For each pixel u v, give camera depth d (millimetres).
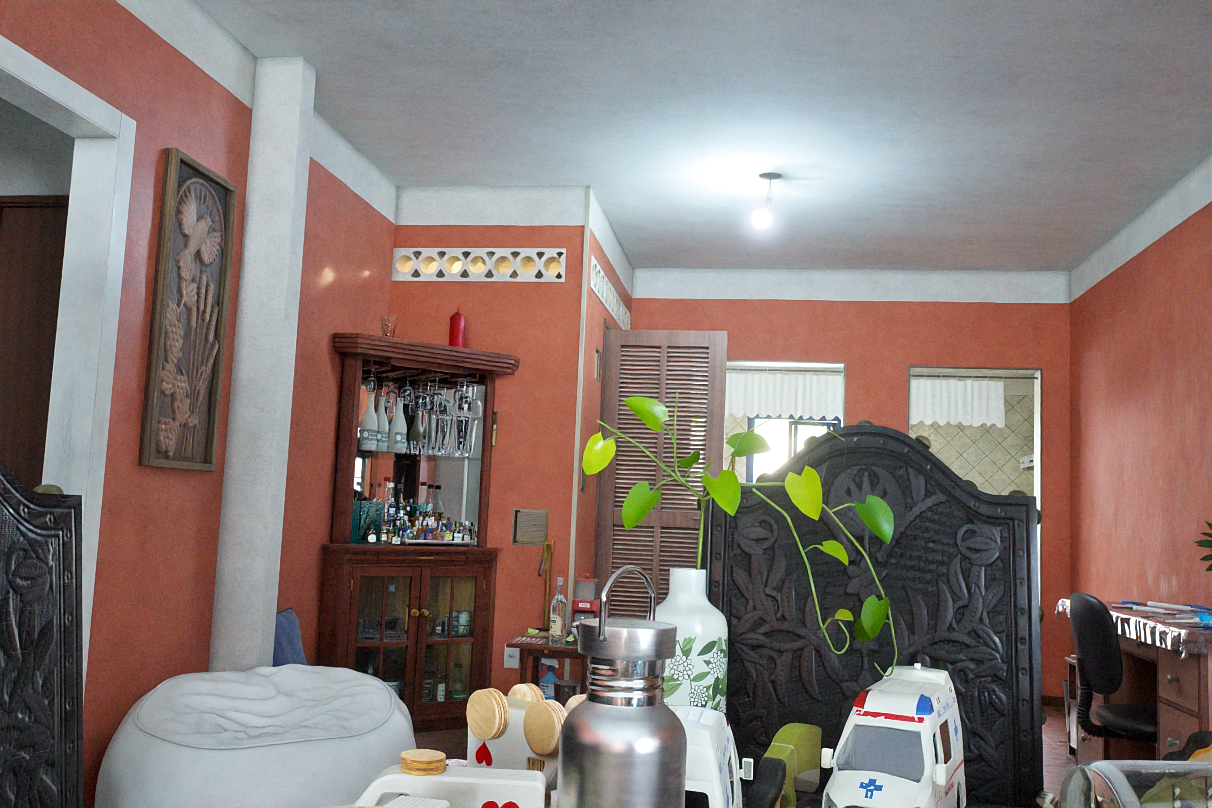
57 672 851
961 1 3420
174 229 3526
